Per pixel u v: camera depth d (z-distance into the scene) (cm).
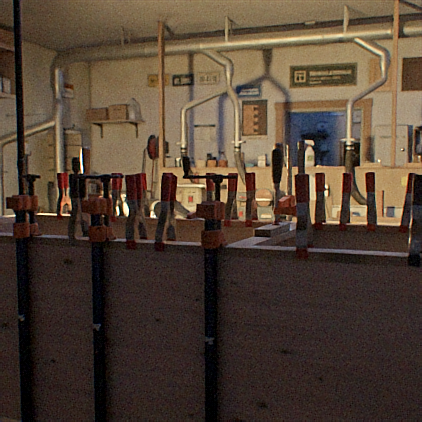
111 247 130.1
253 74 721.6
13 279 141.9
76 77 766.4
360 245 166.1
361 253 109.0
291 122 732.7
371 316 108.5
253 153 728.9
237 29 613.1
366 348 109.3
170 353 126.0
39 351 140.3
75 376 136.5
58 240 135.7
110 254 130.3
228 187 179.0
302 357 114.4
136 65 772.8
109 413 133.5
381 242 163.7
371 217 161.6
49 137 680.1
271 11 546.2
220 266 119.9
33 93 680.1
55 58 650.7
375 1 514.8
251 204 176.1
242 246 119.5
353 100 515.3
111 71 785.5
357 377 110.4
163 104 588.4
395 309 106.7
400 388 107.4
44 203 705.1
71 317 135.8
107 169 798.4
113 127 790.7
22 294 137.1
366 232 165.2
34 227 139.2
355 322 109.8
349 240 167.2
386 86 670.4
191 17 566.8
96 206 125.1
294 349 114.9
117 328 131.0
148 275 126.8
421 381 105.8
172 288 124.7
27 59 668.3
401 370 107.1
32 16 561.0
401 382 107.3
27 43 667.6
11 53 609.7
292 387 115.6
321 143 959.2
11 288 142.3
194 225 184.1
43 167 701.7
